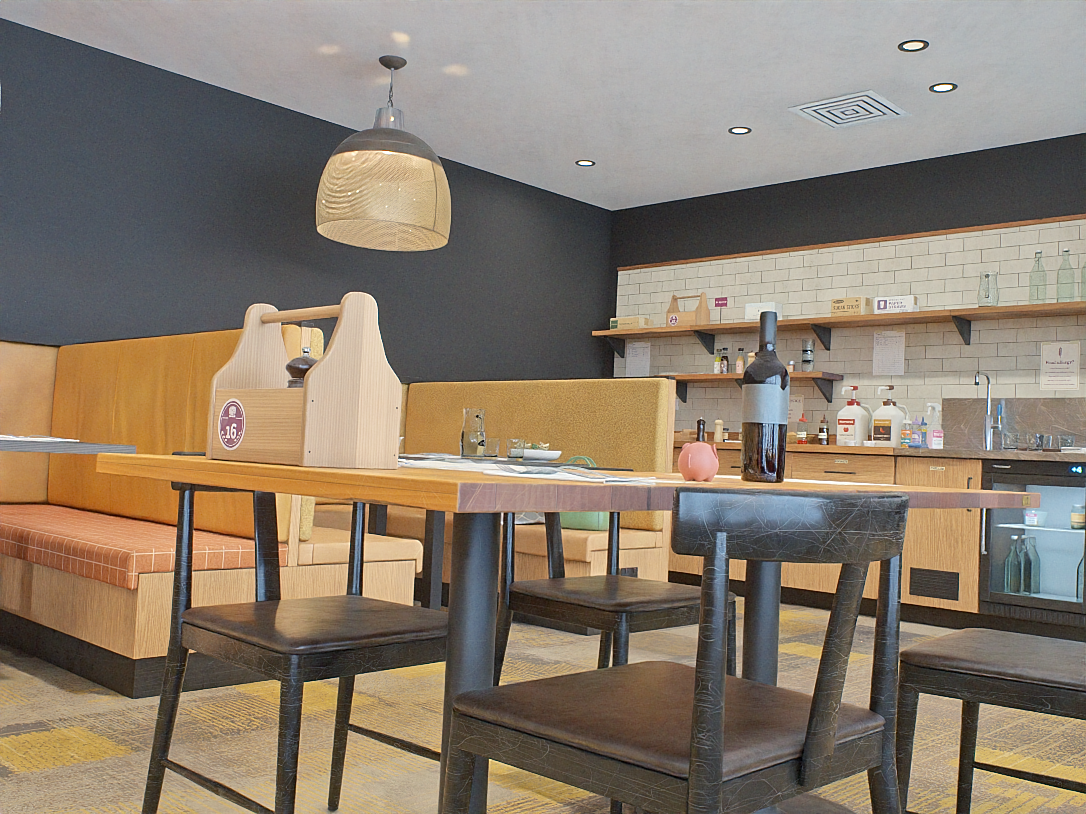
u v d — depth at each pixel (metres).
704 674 1.067
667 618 2.337
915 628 5.185
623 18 4.315
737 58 4.681
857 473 5.577
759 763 1.127
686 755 1.101
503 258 6.873
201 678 3.199
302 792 2.305
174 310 5.217
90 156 4.914
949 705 3.490
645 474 2.196
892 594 1.345
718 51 4.612
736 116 5.462
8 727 2.696
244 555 3.286
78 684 3.192
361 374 1.390
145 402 4.039
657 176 6.689
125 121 5.035
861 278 6.255
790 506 1.094
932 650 1.815
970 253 5.811
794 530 1.098
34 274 4.732
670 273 7.249
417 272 6.347
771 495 1.086
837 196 6.412
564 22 4.384
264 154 5.584
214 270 5.374
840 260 6.359
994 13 4.100
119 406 4.194
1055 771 2.762
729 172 6.517
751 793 1.122
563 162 6.475
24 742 2.573
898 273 6.095
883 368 6.118
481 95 5.331
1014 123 5.361
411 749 2.030
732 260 6.901
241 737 2.708
